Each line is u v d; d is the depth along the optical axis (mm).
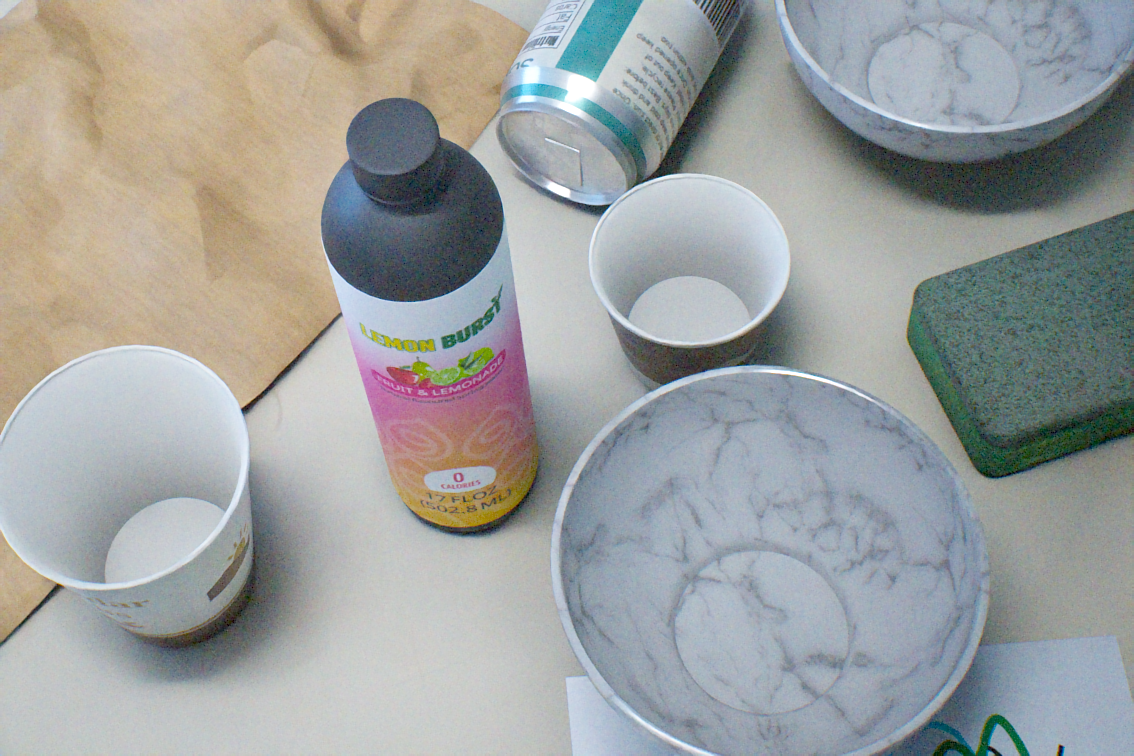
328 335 746
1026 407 656
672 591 662
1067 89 734
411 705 663
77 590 618
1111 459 675
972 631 584
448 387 598
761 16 798
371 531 699
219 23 807
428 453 638
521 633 671
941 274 688
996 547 664
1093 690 633
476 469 648
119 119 801
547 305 739
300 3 807
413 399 606
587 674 596
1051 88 741
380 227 546
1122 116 749
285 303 744
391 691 666
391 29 811
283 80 801
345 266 557
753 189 754
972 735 631
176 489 703
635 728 590
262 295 745
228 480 679
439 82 784
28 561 610
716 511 668
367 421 723
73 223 771
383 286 552
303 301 747
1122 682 633
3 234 771
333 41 800
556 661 664
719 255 713
